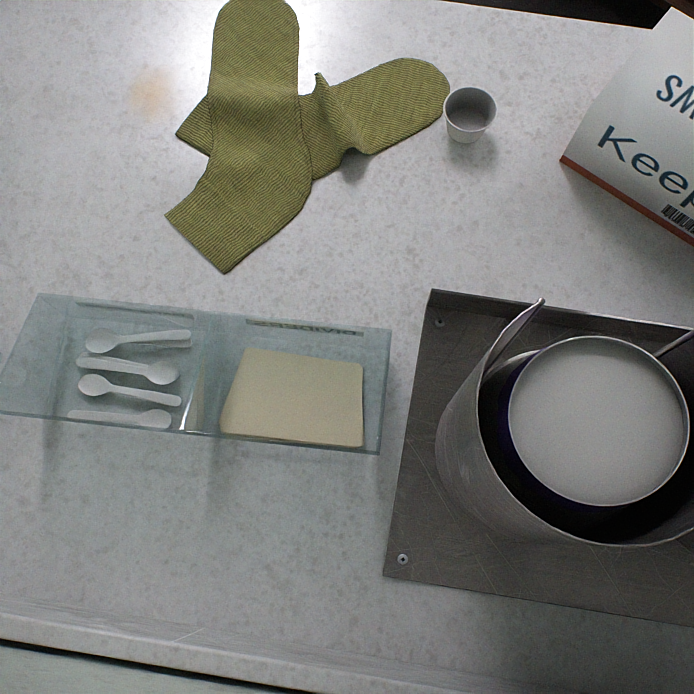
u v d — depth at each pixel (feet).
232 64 2.243
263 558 1.933
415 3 2.304
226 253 2.110
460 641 1.886
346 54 2.265
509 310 1.990
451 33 2.280
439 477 1.965
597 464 1.437
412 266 2.111
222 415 1.979
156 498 1.968
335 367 2.001
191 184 2.169
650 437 1.449
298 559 1.932
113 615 1.838
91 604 1.908
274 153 2.163
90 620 1.714
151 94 2.235
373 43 2.273
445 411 1.906
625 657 1.877
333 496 1.968
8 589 1.917
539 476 1.432
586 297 2.090
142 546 1.940
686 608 1.890
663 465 1.436
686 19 1.950
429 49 2.268
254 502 1.965
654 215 2.115
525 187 2.165
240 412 1.974
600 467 1.436
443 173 2.176
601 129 1.950
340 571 1.925
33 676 1.415
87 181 2.172
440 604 1.906
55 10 2.301
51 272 2.110
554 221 2.141
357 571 1.925
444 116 2.109
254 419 1.970
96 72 2.252
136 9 2.301
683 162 1.860
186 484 1.976
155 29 2.285
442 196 2.159
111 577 1.923
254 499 1.967
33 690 1.321
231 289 2.097
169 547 1.939
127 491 1.972
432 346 2.045
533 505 1.538
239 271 2.109
